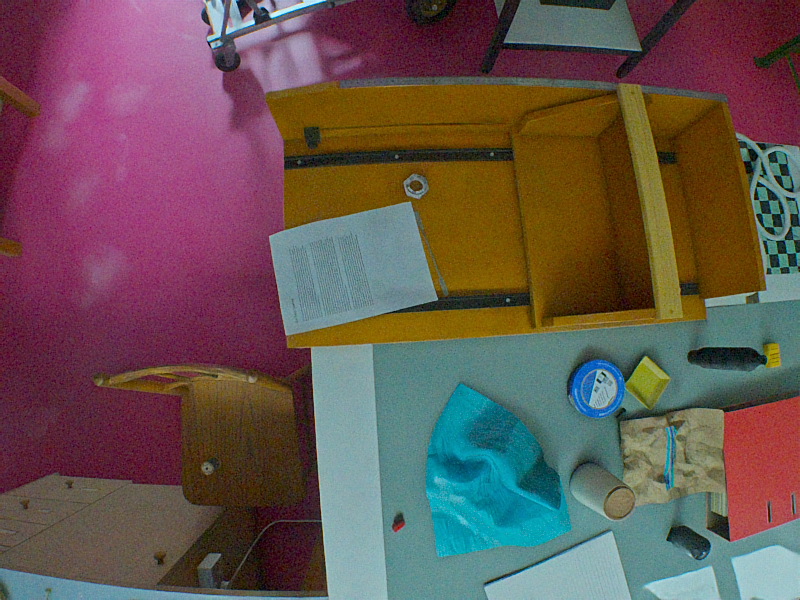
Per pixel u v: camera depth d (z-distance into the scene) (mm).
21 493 1249
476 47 1785
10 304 1615
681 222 781
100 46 1767
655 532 727
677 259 772
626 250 705
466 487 695
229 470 1131
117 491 1367
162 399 1585
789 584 710
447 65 1770
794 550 720
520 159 758
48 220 1661
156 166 1695
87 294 1627
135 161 1697
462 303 752
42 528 996
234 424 1146
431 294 749
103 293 1629
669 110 691
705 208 725
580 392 734
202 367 809
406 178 780
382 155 781
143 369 807
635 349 769
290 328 731
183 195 1682
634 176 658
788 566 716
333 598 706
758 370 768
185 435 1139
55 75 1748
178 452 1563
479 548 720
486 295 748
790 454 691
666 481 733
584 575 710
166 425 1574
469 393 743
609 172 736
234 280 1645
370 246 763
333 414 746
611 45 1549
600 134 751
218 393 1155
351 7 1800
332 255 752
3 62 1759
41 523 1029
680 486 731
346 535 721
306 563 1522
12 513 1069
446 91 649
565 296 730
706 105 661
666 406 757
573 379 739
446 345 764
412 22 1795
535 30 1547
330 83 629
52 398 1573
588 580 709
